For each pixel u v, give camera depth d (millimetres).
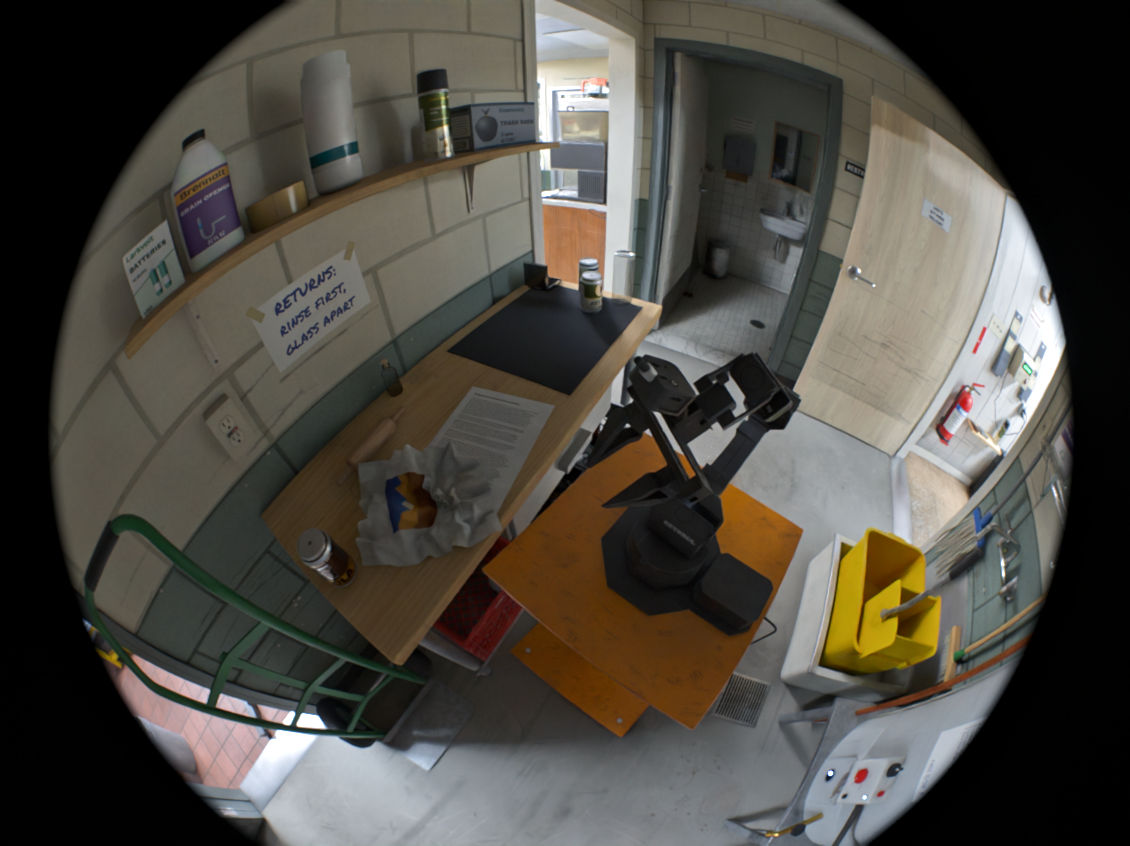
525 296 1179
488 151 595
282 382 617
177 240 280
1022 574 319
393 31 358
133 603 279
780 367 2137
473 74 615
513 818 766
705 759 897
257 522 635
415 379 909
